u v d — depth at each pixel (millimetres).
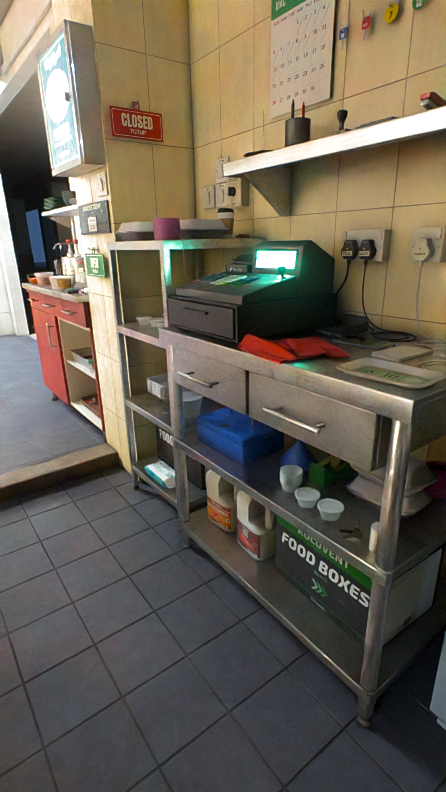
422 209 1138
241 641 1286
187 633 1317
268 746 1018
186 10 1694
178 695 1137
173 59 1714
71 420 2944
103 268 1865
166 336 1383
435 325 1177
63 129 1705
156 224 1420
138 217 1797
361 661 1086
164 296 1438
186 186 1887
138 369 1983
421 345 1080
